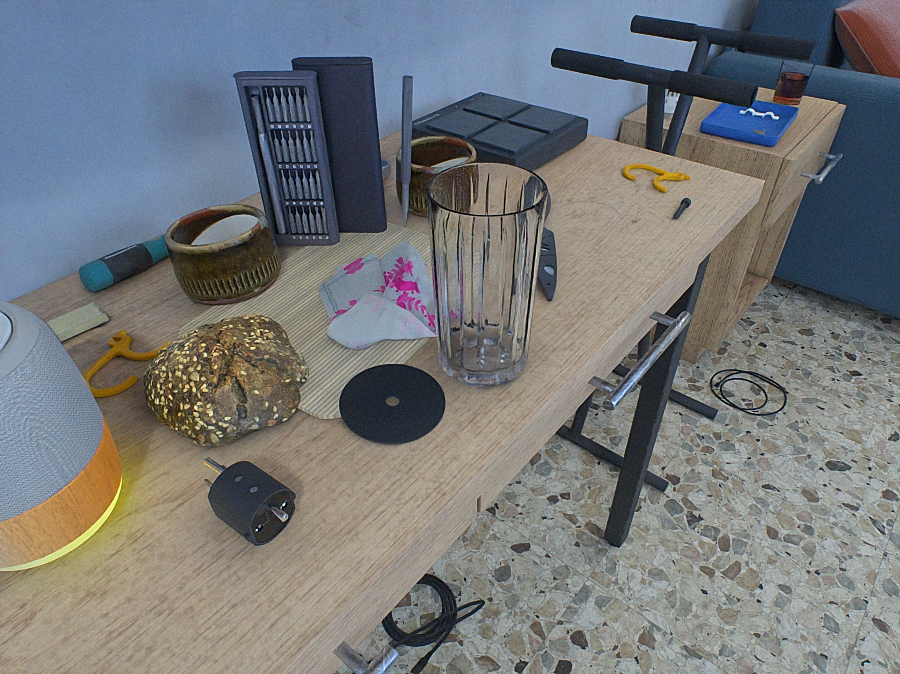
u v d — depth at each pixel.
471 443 0.419
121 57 0.552
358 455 0.413
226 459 0.412
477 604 1.094
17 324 0.309
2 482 0.299
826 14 1.489
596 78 1.236
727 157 1.264
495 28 0.933
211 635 0.322
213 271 0.512
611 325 0.515
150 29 0.561
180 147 0.627
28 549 0.329
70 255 0.586
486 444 0.418
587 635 1.049
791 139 1.262
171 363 0.431
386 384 0.457
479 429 0.429
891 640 1.034
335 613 0.330
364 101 0.548
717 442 1.371
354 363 0.477
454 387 0.461
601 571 1.139
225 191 0.687
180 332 0.511
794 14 1.524
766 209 1.272
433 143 0.689
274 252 0.548
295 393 0.440
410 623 1.070
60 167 0.549
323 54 0.715
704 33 1.030
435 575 1.138
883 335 1.645
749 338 1.645
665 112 1.359
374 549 0.359
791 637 1.040
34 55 0.501
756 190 0.704
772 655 1.018
